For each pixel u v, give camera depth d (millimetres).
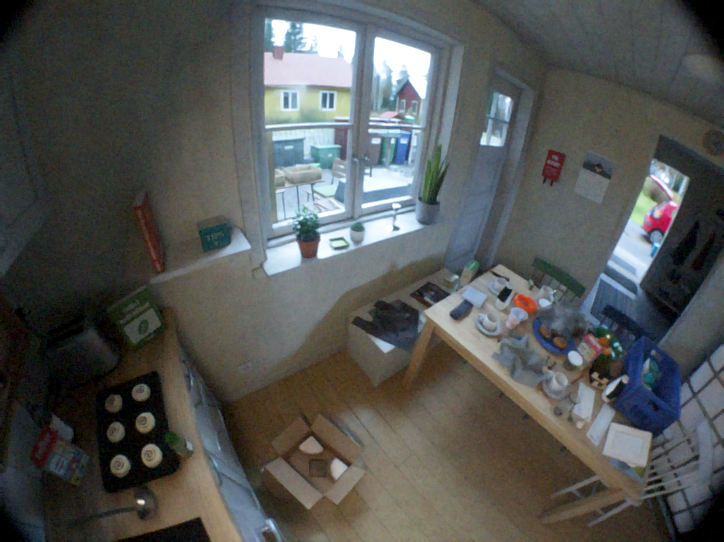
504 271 1653
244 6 549
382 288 1848
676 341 1292
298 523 969
